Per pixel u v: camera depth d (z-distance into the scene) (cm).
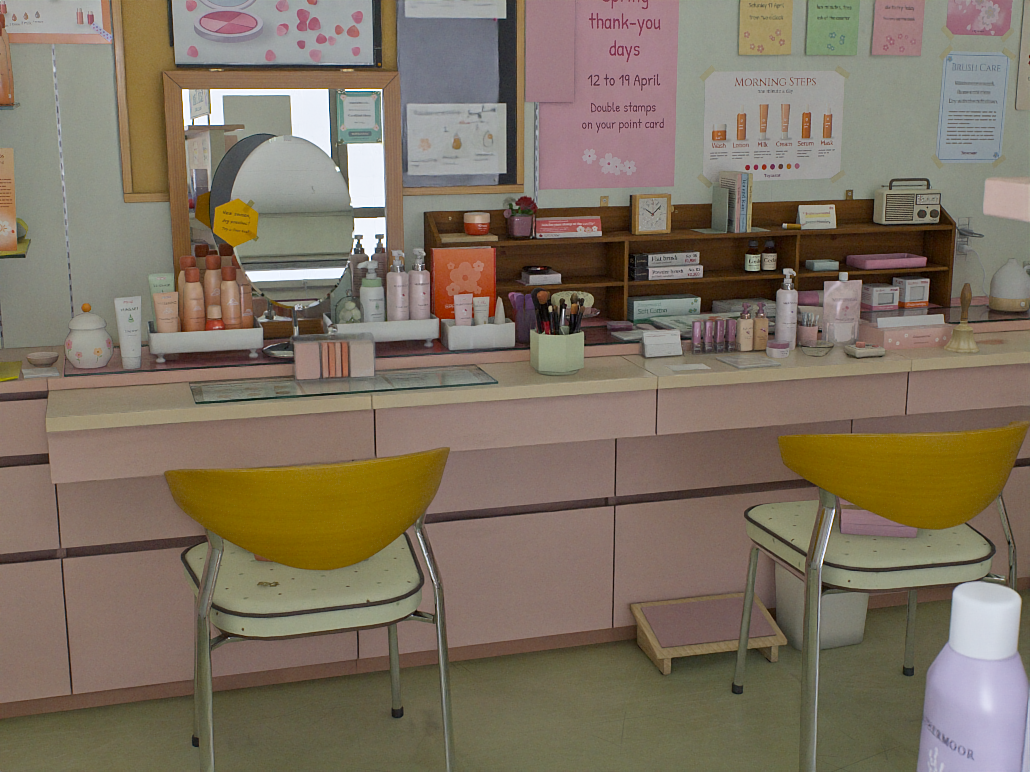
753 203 357.0
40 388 280.0
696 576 337.2
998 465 259.2
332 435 279.4
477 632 322.9
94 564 292.6
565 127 339.5
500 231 338.4
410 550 274.1
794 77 354.8
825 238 365.5
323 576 255.5
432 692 309.2
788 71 353.9
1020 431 259.8
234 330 293.8
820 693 309.1
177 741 286.5
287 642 309.4
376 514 237.5
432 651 323.3
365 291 306.7
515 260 341.2
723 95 350.0
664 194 340.2
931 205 361.9
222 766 276.2
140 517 293.4
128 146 308.6
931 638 339.2
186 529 296.9
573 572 327.0
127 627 297.7
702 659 326.8
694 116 349.1
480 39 326.8
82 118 305.0
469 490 314.5
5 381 278.1
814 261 360.9
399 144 323.2
